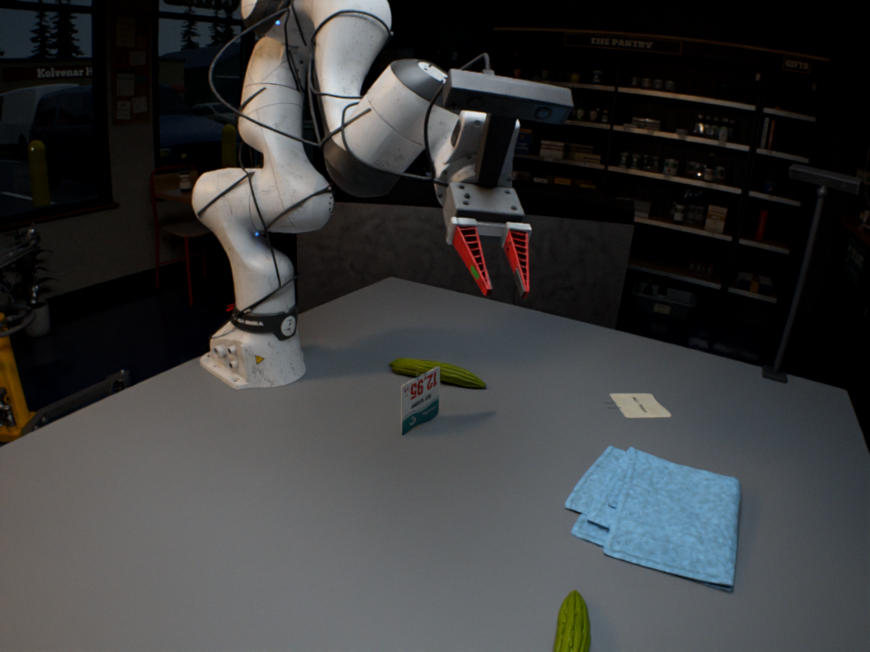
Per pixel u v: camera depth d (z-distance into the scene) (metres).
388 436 0.879
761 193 3.411
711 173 3.548
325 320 1.321
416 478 0.783
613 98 4.012
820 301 3.549
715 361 1.244
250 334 0.968
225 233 0.900
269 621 0.530
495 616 0.562
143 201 3.461
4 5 2.310
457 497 0.750
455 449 0.858
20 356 2.493
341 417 0.922
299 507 0.705
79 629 0.474
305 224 0.900
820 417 1.006
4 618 0.461
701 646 0.518
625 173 4.160
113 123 3.081
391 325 1.318
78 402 2.028
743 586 0.598
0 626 0.451
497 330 1.333
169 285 3.655
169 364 2.567
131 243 3.469
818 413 1.022
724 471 0.829
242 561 0.605
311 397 0.977
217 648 0.489
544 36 3.789
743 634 0.528
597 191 2.723
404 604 0.571
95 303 3.257
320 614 0.547
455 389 1.042
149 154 3.392
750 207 3.735
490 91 0.483
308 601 0.562
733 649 0.510
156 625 0.501
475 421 0.940
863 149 3.169
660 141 3.936
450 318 1.387
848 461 0.855
